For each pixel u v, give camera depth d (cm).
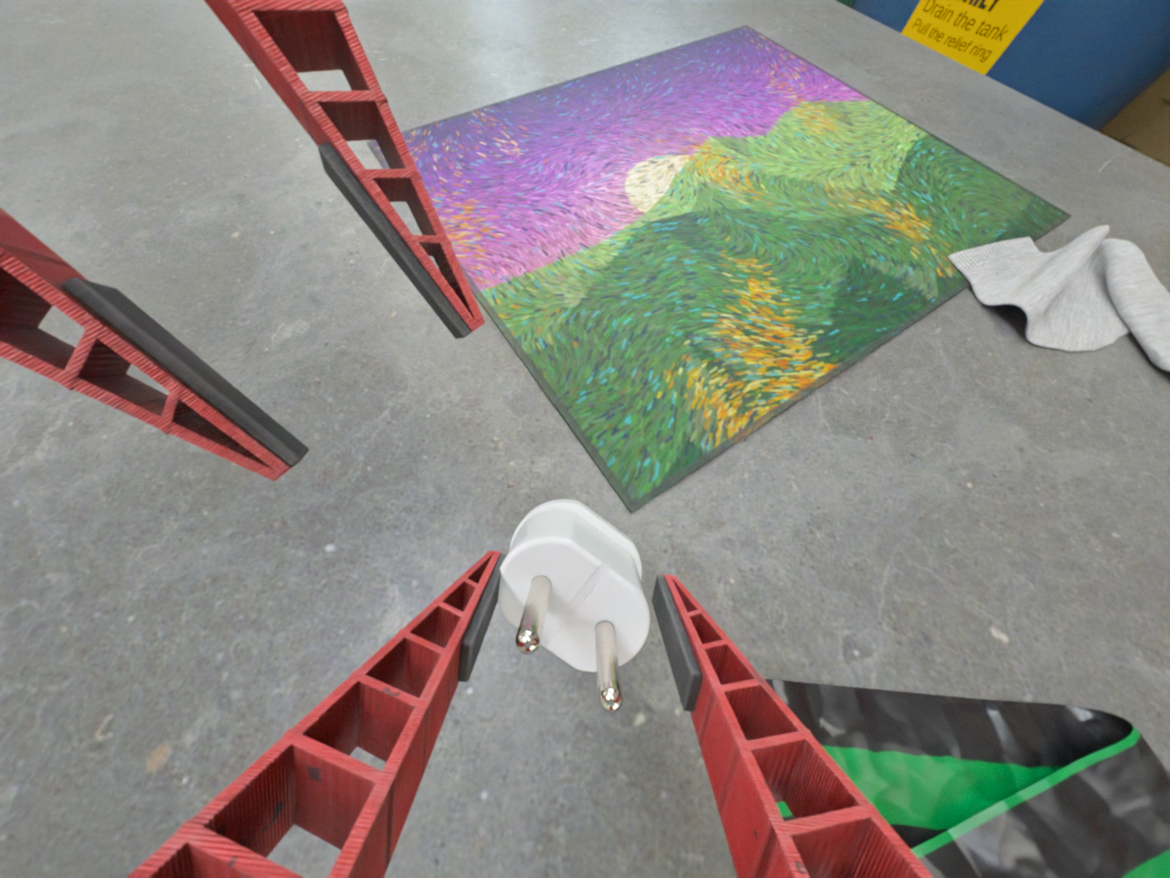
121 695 14.9
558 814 13.8
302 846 13.3
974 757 14.2
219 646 15.7
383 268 24.6
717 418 20.4
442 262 6.6
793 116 32.7
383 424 20.0
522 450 19.6
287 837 13.4
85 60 34.0
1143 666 16.3
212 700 14.9
